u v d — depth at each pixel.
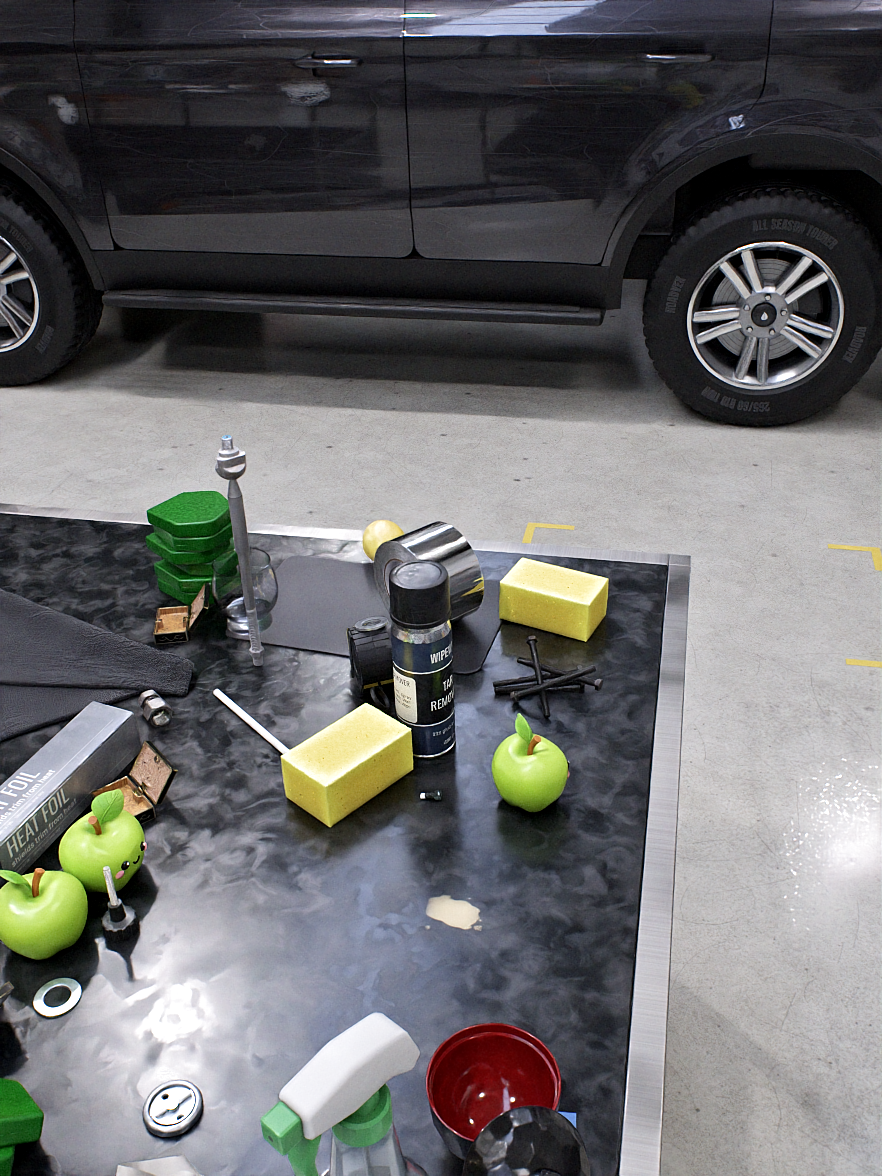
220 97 3.686
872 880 2.158
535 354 4.635
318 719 1.294
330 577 1.557
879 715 2.580
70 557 1.630
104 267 4.097
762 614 2.948
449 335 4.862
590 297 3.816
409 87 3.553
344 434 4.003
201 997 0.972
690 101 3.411
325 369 4.555
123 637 1.408
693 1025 1.895
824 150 3.385
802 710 2.603
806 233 3.559
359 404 4.234
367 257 3.896
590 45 3.390
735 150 3.432
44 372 4.395
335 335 4.902
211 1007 0.963
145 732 1.282
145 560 1.616
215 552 1.482
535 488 3.602
